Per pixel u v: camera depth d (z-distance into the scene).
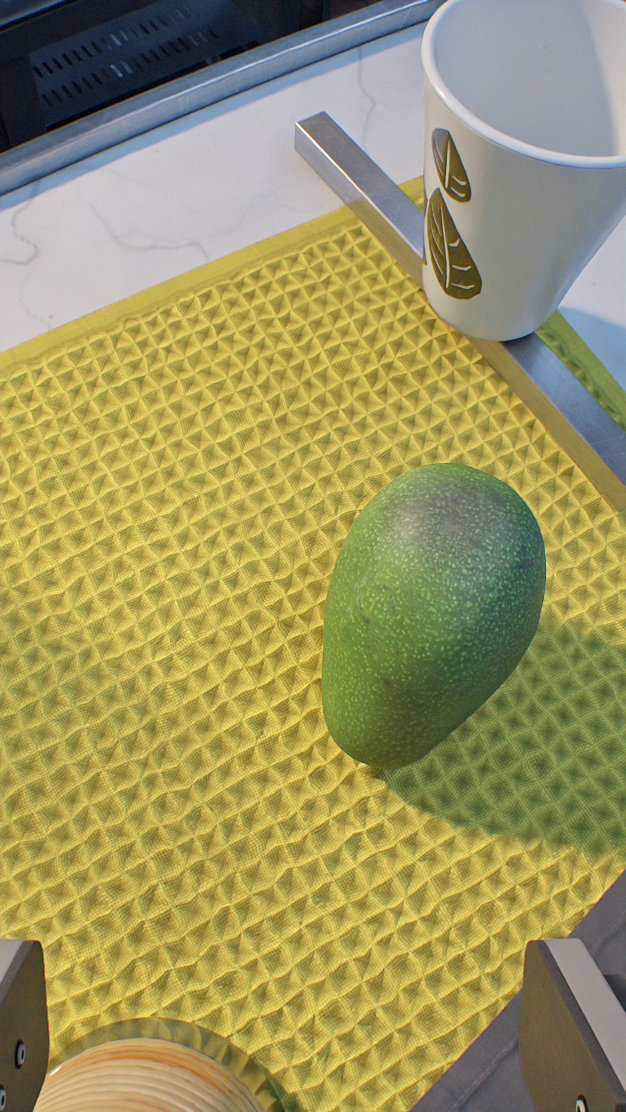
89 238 0.387
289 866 0.286
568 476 0.344
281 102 0.423
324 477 0.341
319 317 0.370
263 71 0.423
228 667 0.311
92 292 0.375
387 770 0.299
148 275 0.380
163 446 0.344
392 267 0.380
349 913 0.282
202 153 0.408
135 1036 0.242
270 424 0.349
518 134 0.317
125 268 0.381
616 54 0.279
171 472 0.339
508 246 0.283
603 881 0.287
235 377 0.357
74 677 0.308
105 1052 0.227
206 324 0.367
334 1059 0.265
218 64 0.416
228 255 0.381
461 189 0.271
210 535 0.330
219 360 0.360
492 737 0.305
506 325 0.330
